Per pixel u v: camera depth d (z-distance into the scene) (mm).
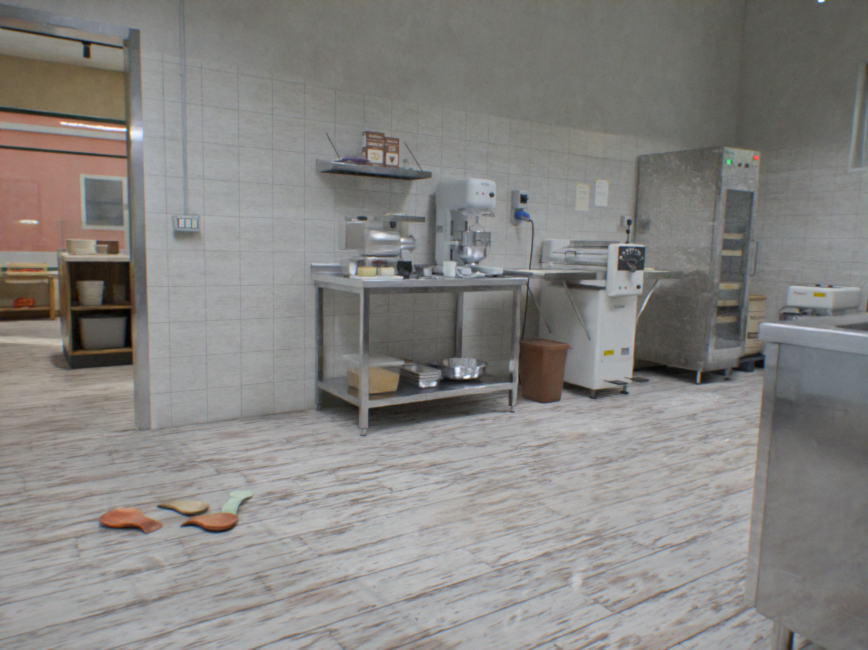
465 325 4744
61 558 2164
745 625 1877
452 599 1975
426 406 4290
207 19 3544
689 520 2593
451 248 4319
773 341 1597
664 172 5311
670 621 1887
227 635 1768
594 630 1834
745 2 6095
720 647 1770
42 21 3132
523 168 4870
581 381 4683
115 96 8497
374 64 4112
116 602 1913
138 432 3567
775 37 5881
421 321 4531
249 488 2810
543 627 1842
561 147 5052
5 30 6874
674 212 5248
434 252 4523
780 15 5835
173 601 1926
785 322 1649
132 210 3460
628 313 4676
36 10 3115
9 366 5230
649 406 4441
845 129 5428
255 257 3840
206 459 3162
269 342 3947
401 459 3233
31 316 8262
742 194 5239
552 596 2006
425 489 2849
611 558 2260
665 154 5295
